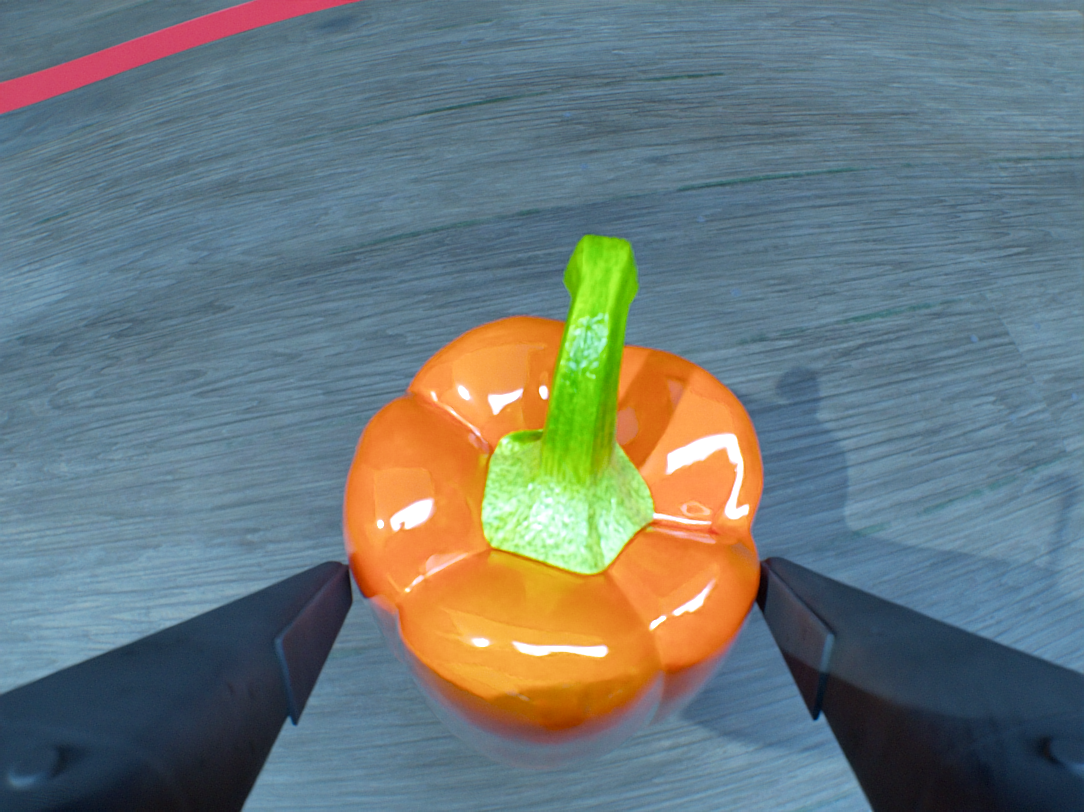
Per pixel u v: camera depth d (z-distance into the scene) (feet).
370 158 0.910
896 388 0.720
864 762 0.241
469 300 0.785
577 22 1.076
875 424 0.699
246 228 0.854
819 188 0.873
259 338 0.766
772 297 0.782
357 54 1.048
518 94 0.973
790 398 0.717
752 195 0.864
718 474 0.399
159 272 0.824
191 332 0.773
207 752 0.211
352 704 0.570
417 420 0.385
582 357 0.335
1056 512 0.638
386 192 0.875
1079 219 0.864
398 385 0.731
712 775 0.535
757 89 0.981
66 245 0.863
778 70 1.010
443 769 0.542
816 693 0.298
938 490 0.659
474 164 0.897
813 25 1.092
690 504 0.402
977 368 0.732
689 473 0.400
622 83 0.984
